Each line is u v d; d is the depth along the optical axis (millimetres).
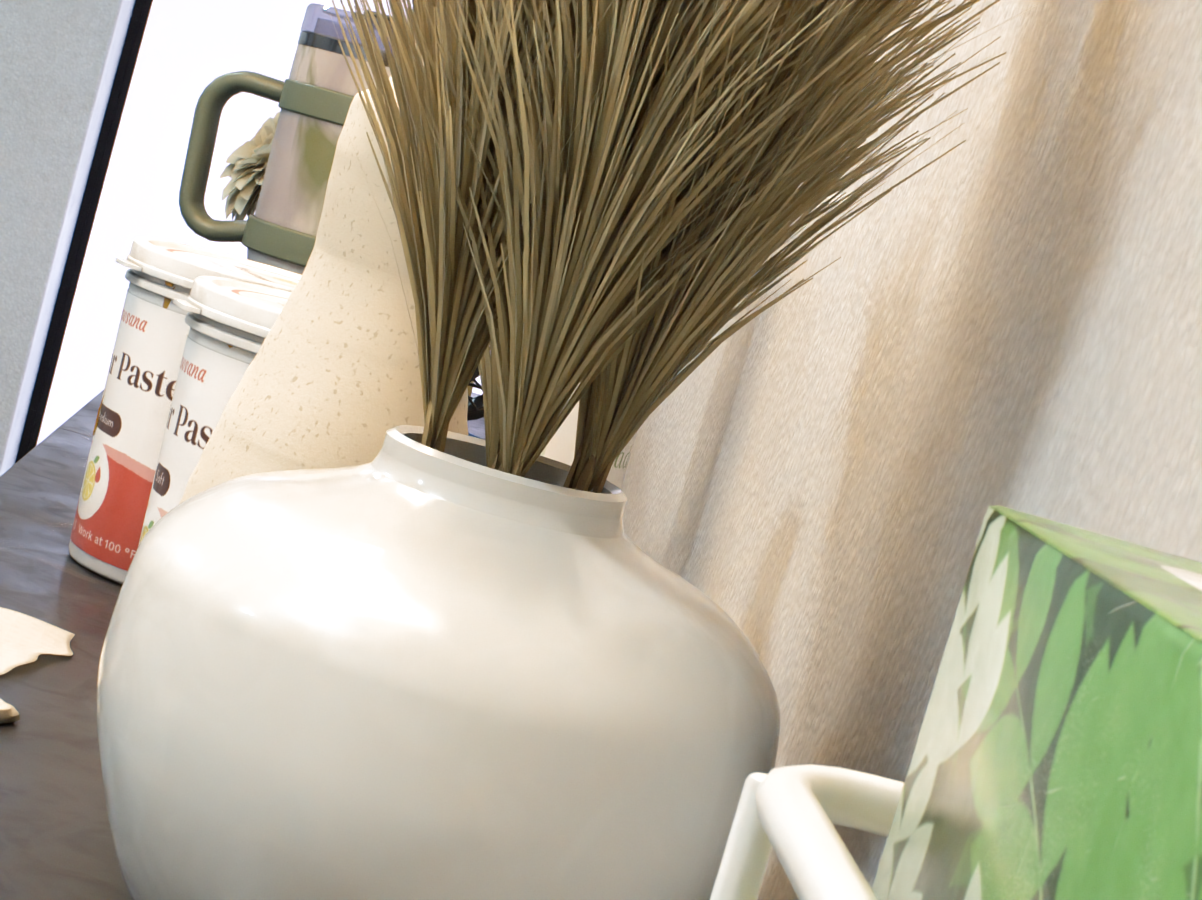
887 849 232
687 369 620
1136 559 215
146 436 1019
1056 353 585
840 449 806
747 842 251
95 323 3322
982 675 218
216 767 562
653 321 600
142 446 1020
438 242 598
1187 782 164
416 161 597
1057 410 572
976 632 223
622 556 612
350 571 567
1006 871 198
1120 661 183
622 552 614
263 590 566
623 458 1019
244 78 1445
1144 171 552
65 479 1234
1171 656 173
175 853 577
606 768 560
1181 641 172
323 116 1397
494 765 551
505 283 577
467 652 555
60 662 871
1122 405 524
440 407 610
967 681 222
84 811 709
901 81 613
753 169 587
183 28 3283
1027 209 647
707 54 559
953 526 638
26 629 891
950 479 654
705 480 1070
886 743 646
